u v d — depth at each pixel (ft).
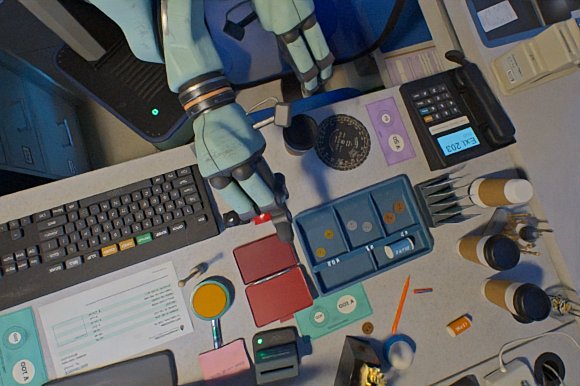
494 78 2.068
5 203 1.678
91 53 3.289
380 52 3.485
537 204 2.020
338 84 4.717
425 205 1.892
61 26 2.820
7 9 4.265
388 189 1.902
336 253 1.847
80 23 2.948
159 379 1.620
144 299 1.698
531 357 1.925
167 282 1.723
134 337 1.668
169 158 1.812
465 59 2.110
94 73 3.456
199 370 1.690
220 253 1.780
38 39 4.265
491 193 1.798
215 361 1.677
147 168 1.790
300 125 1.571
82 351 1.631
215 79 0.969
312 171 1.905
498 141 1.842
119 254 1.650
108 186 1.752
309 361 1.764
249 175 0.985
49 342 1.618
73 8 2.798
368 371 1.537
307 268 1.828
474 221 1.993
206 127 0.945
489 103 1.845
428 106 1.916
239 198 1.063
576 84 2.141
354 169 1.940
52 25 2.793
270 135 1.902
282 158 1.893
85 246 1.623
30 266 1.581
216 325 1.694
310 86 1.463
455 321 1.863
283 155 1.896
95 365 1.630
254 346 1.696
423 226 1.858
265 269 1.767
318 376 1.760
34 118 3.204
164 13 0.842
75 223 1.657
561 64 1.744
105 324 1.659
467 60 2.207
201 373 1.689
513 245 1.634
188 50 0.904
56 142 3.451
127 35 0.868
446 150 1.829
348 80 4.418
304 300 1.721
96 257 1.617
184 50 0.902
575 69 2.116
